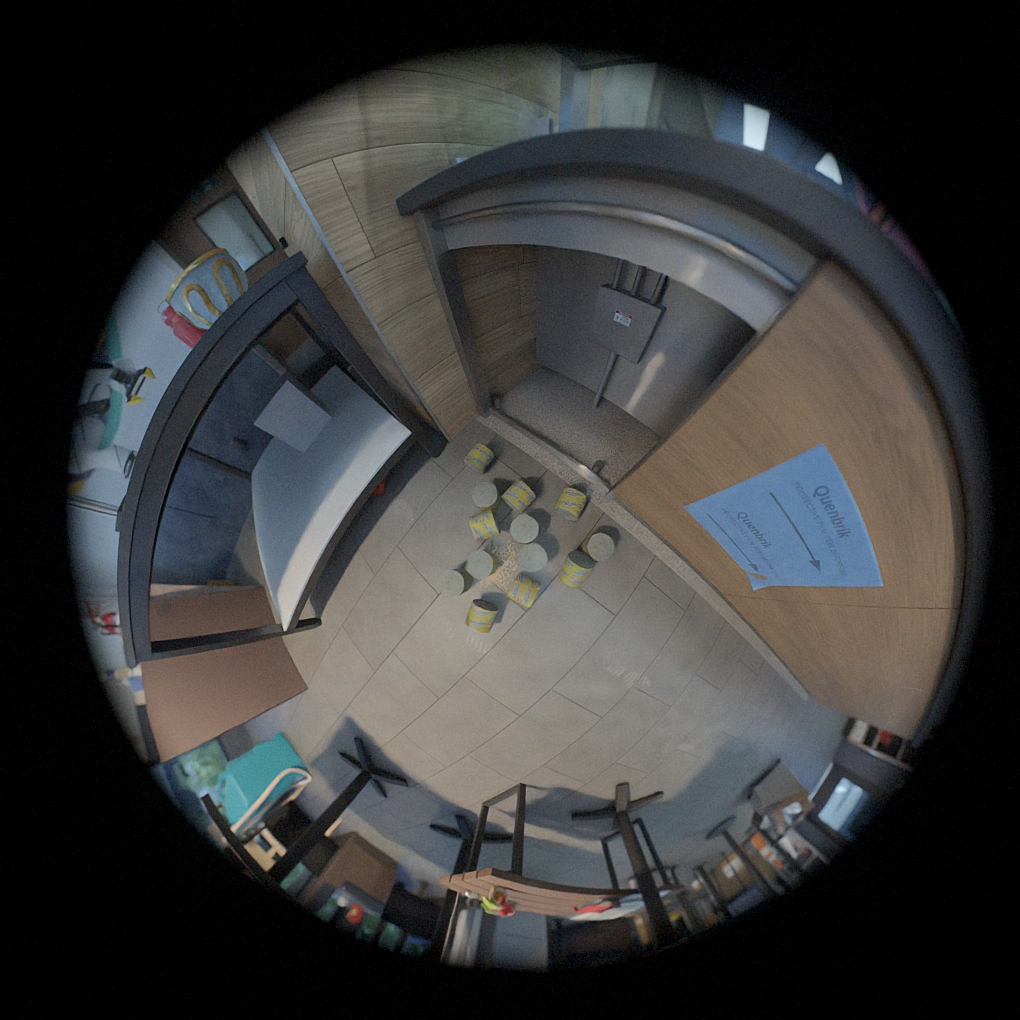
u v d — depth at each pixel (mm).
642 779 369
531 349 830
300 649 557
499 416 870
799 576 210
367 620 646
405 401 836
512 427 880
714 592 649
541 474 815
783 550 231
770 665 475
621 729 497
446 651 624
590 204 75
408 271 233
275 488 593
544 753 474
